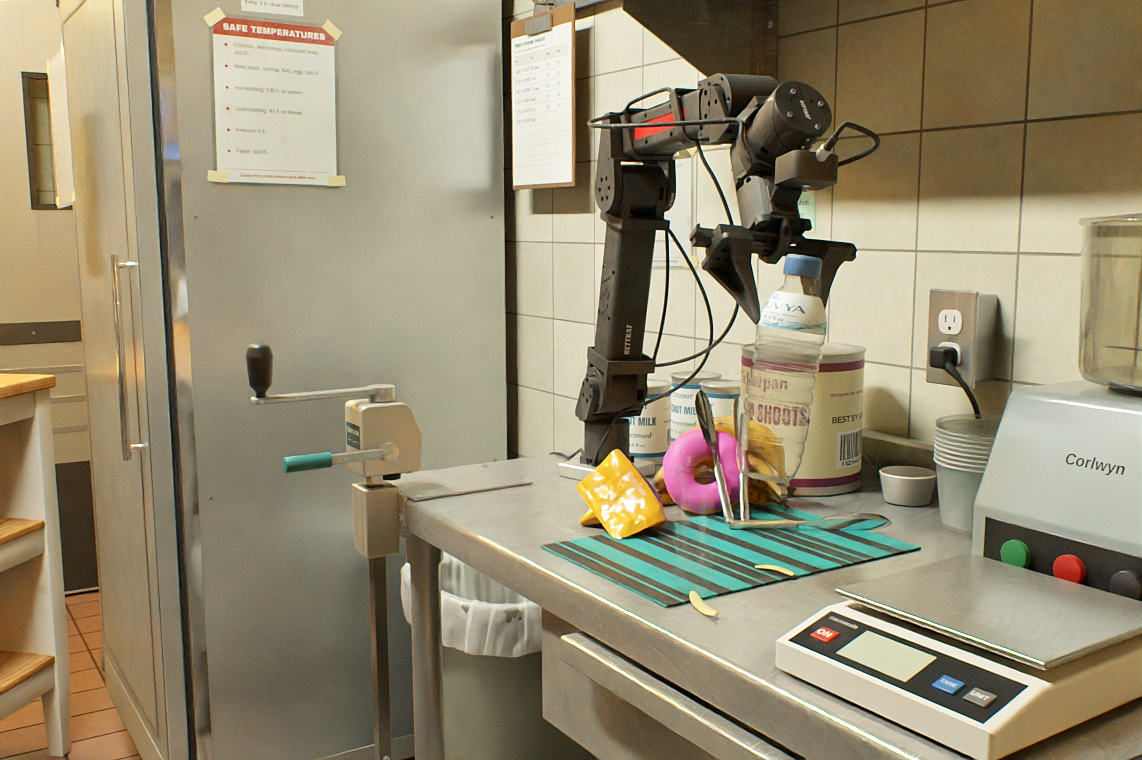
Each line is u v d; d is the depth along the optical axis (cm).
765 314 101.1
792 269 100.5
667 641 91.9
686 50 154.1
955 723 70.3
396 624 222.1
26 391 241.0
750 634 91.4
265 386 128.8
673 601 98.7
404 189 211.7
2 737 270.0
